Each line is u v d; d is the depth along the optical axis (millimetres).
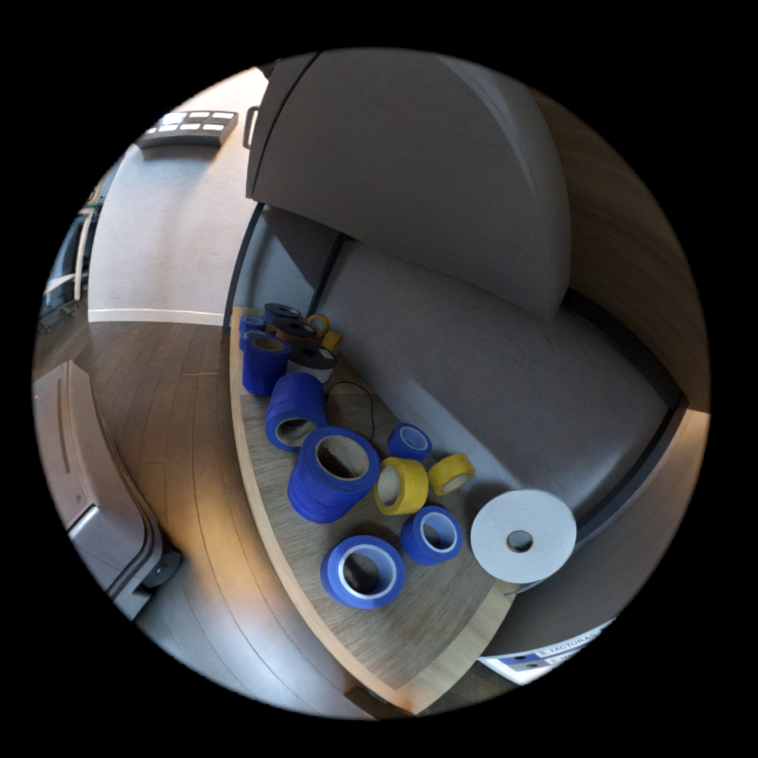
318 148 94
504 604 180
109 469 92
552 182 58
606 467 216
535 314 308
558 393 337
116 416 256
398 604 183
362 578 214
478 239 184
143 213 258
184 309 757
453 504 419
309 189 210
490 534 286
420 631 138
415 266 651
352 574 215
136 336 503
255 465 309
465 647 98
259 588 211
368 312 842
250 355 406
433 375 608
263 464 320
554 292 197
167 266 554
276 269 959
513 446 416
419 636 129
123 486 103
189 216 470
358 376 796
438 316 591
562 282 204
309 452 254
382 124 53
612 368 227
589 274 168
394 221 260
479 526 311
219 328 922
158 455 299
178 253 558
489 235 158
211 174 378
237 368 505
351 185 171
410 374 675
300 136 73
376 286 807
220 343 817
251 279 911
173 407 430
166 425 373
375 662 79
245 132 74
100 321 352
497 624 135
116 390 298
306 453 251
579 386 296
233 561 232
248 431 361
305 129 63
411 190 142
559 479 309
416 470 323
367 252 858
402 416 697
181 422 415
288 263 974
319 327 1183
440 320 587
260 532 218
